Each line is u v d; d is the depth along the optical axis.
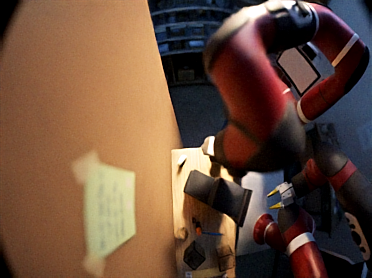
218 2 0.696
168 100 0.510
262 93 0.079
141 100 0.207
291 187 0.251
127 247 0.106
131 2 0.096
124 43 0.115
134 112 0.178
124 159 0.142
